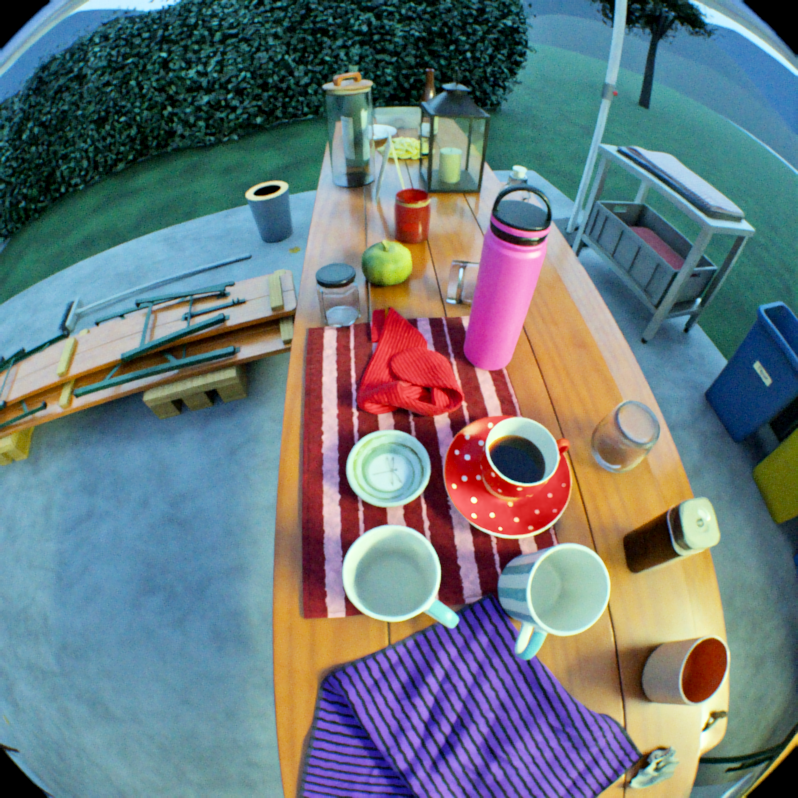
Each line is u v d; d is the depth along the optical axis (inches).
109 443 52.20
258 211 74.79
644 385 35.44
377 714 11.38
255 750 29.51
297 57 117.86
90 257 87.06
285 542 15.88
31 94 68.57
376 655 13.16
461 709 11.78
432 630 13.74
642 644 12.62
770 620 32.47
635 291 62.39
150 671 33.62
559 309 24.45
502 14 110.90
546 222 13.99
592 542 15.64
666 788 7.21
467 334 20.45
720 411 53.52
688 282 55.42
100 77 85.05
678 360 61.93
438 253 27.94
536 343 22.58
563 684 12.09
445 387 19.02
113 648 34.44
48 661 30.31
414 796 9.33
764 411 43.23
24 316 74.11
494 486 15.08
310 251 28.30
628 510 16.39
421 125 31.99
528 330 23.22
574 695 11.74
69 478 48.18
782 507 39.98
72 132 104.61
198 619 38.44
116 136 114.13
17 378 48.70
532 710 11.49
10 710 18.62
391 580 14.61
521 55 128.74
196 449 52.00
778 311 43.01
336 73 128.91
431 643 13.43
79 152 110.65
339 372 21.09
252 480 49.43
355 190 34.64
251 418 55.11
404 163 38.94
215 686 33.80
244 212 92.64
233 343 54.78
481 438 18.12
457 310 24.20
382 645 13.44
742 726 22.14
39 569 38.71
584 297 43.18
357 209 32.20
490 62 133.87
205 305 56.22
